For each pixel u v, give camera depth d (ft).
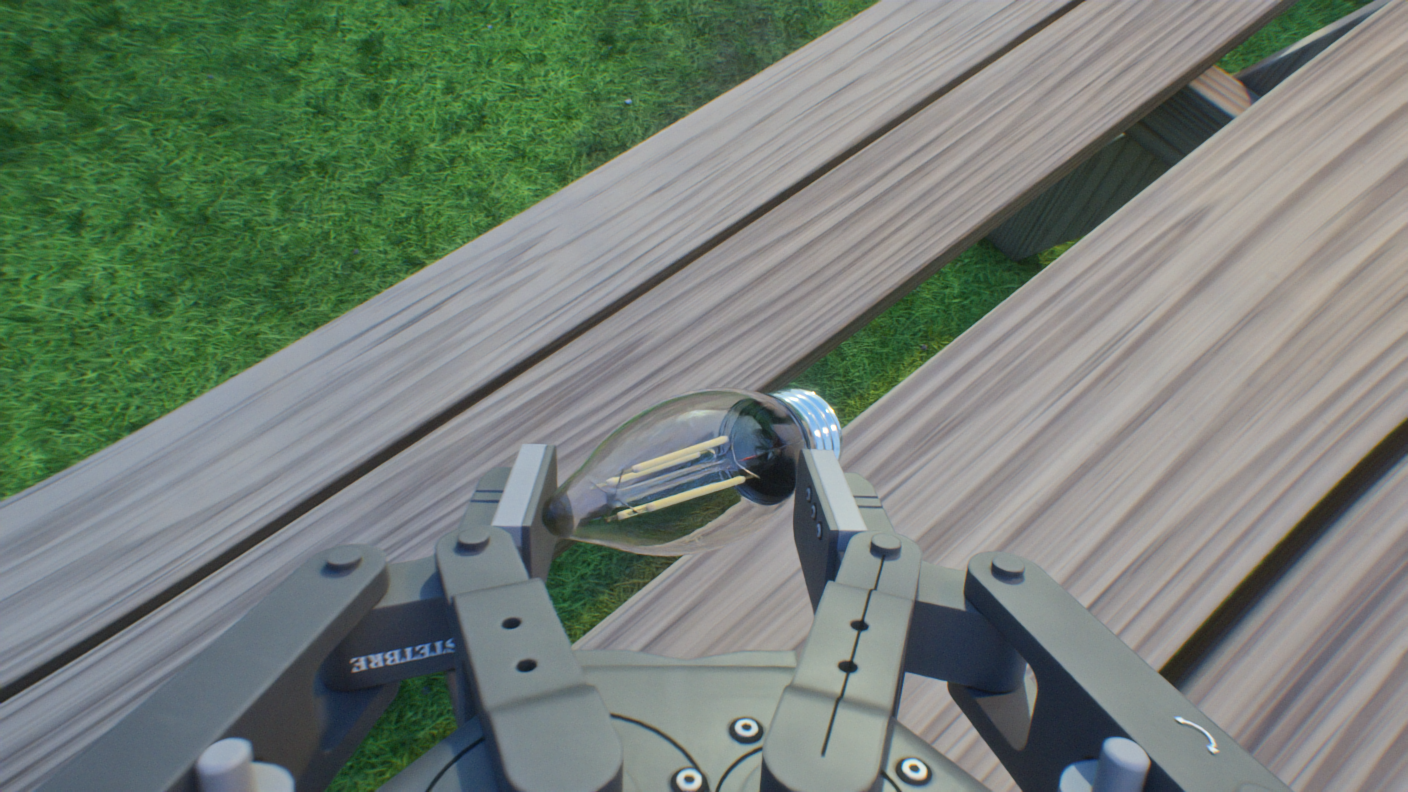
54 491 1.986
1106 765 0.342
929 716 0.928
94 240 4.017
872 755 0.300
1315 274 1.225
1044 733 0.404
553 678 0.342
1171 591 1.007
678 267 2.414
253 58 4.568
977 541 1.019
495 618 0.376
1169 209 1.263
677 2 4.966
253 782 0.332
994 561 0.458
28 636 1.851
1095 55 2.831
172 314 3.875
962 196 2.539
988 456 1.070
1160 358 1.149
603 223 2.415
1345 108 1.366
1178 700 0.371
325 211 4.173
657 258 2.374
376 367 2.172
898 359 4.009
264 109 4.424
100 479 2.004
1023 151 2.630
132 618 1.911
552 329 2.253
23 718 1.788
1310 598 1.018
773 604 0.971
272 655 0.374
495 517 0.496
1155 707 0.366
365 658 0.442
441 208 4.225
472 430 2.114
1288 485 1.077
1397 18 1.449
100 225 4.055
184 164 4.240
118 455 2.031
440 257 4.100
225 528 1.970
